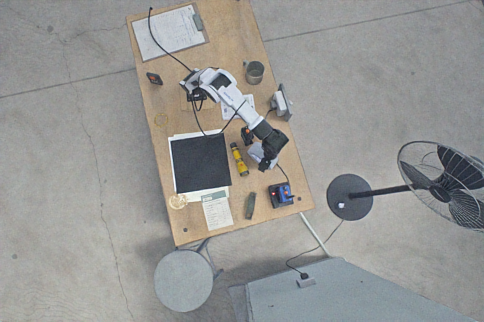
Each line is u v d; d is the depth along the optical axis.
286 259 1.953
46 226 1.979
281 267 1.944
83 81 2.176
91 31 2.253
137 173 2.052
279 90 1.251
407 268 1.948
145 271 1.932
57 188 2.027
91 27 2.260
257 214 1.221
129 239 1.969
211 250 1.960
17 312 1.878
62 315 1.877
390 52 2.241
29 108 2.134
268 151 0.958
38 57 2.210
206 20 1.386
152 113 1.298
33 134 2.098
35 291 1.903
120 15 2.281
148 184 2.038
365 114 2.146
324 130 2.120
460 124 2.139
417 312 0.910
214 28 1.379
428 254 1.966
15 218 1.987
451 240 1.984
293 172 1.255
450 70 2.218
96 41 2.238
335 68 2.212
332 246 1.971
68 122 2.116
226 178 1.244
